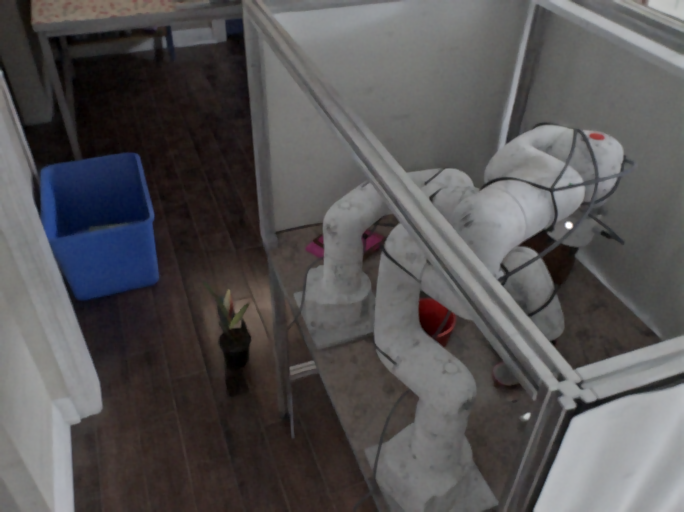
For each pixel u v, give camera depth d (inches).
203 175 125.40
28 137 136.07
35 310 66.85
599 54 53.00
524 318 20.74
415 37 55.34
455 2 54.44
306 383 84.51
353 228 46.26
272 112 54.68
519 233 27.47
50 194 100.56
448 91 60.03
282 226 63.03
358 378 48.43
